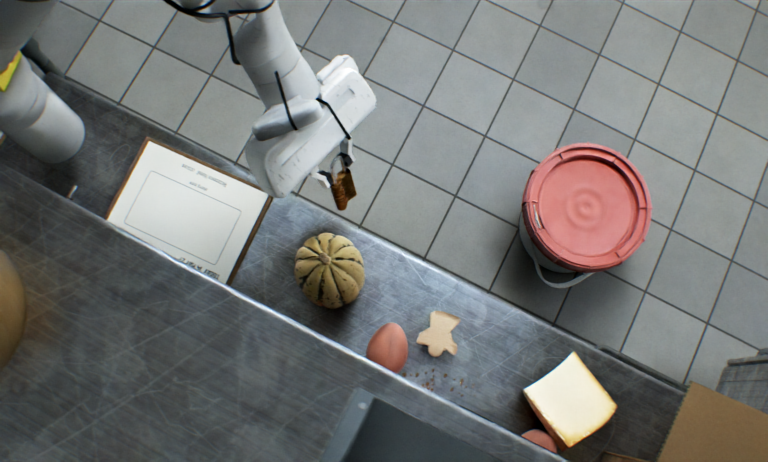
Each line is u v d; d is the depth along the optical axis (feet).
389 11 7.188
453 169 6.862
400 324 3.558
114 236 1.513
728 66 7.214
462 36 7.160
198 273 1.505
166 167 3.663
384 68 7.054
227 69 6.993
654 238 6.795
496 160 6.898
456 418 1.461
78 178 3.651
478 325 3.571
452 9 7.220
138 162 3.663
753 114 7.112
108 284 1.491
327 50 7.073
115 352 1.462
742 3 7.380
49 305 1.477
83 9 7.078
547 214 5.994
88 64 6.954
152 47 7.015
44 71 4.118
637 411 3.510
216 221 3.613
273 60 2.831
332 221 3.654
